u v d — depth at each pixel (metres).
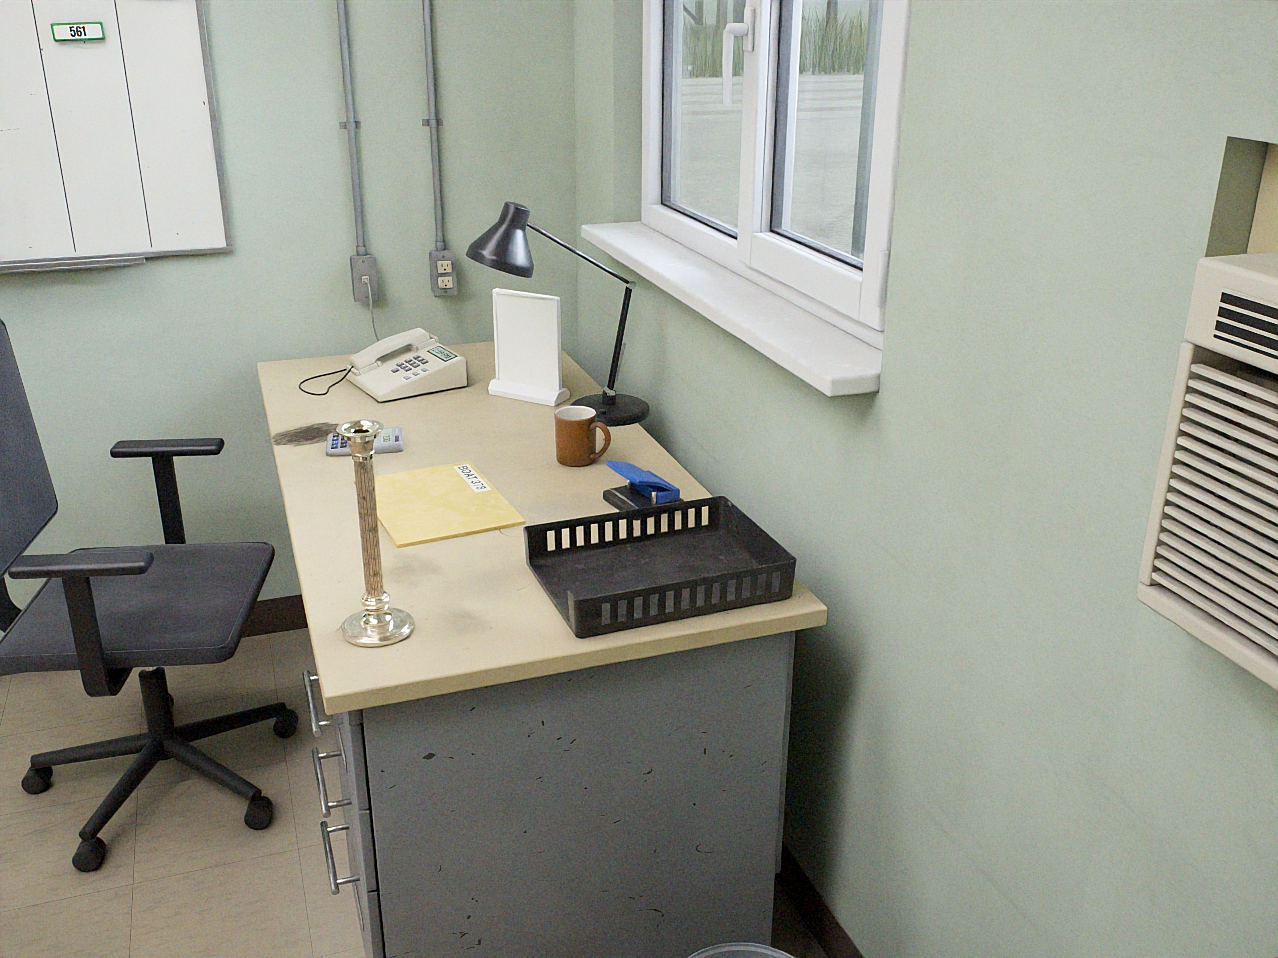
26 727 2.758
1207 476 1.101
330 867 1.850
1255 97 1.047
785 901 2.251
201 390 2.874
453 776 1.665
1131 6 1.171
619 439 2.389
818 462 1.926
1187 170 1.129
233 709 2.830
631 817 1.798
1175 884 1.264
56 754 2.518
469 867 1.731
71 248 2.653
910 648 1.723
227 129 2.686
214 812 2.481
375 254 2.896
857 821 1.952
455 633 1.679
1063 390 1.337
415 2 2.721
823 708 2.020
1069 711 1.397
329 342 2.935
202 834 2.418
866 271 1.775
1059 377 1.340
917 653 1.707
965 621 1.580
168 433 2.885
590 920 1.845
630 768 1.764
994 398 1.460
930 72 1.502
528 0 2.802
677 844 1.849
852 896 2.004
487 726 1.654
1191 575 1.086
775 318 1.980
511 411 2.539
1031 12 1.310
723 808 1.854
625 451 2.328
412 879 1.705
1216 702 1.178
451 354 2.675
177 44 2.578
